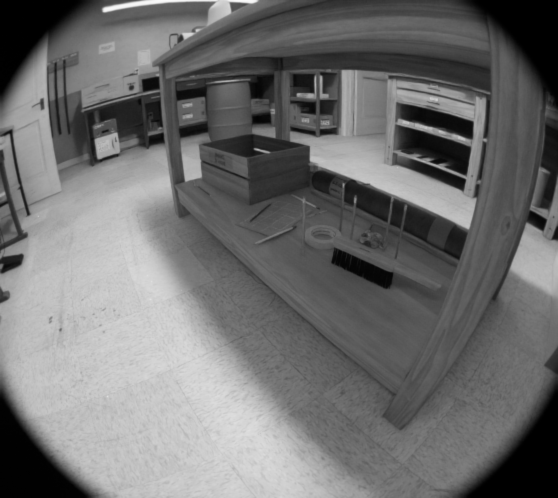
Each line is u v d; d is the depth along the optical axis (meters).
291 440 0.569
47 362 0.681
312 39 0.432
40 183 2.082
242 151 1.572
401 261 0.838
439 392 0.631
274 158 1.175
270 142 1.470
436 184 2.043
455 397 0.603
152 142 3.821
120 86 2.748
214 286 1.074
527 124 0.199
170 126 1.318
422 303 0.676
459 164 2.129
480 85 0.692
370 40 0.351
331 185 1.190
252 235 0.988
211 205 1.212
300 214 1.110
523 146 0.215
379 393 0.666
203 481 0.460
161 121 3.797
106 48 2.800
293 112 3.689
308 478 0.475
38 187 2.082
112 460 0.458
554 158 1.393
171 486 0.434
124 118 3.563
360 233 0.986
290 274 0.803
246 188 1.170
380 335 0.601
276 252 0.897
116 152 3.193
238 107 2.571
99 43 2.683
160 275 1.131
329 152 2.752
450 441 0.489
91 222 1.598
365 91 3.350
